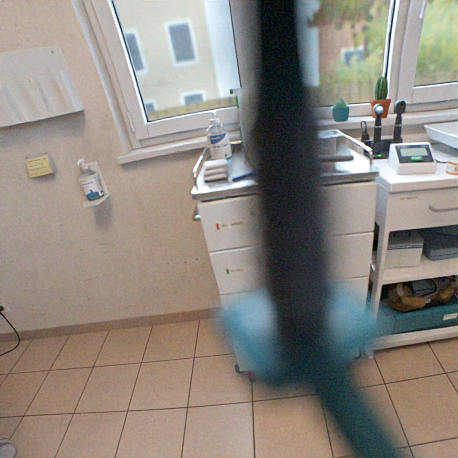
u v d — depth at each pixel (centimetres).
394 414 117.2
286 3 5.7
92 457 117.7
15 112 102.0
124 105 116.9
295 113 7.0
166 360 158.2
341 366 11.1
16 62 98.7
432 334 131.9
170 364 155.4
